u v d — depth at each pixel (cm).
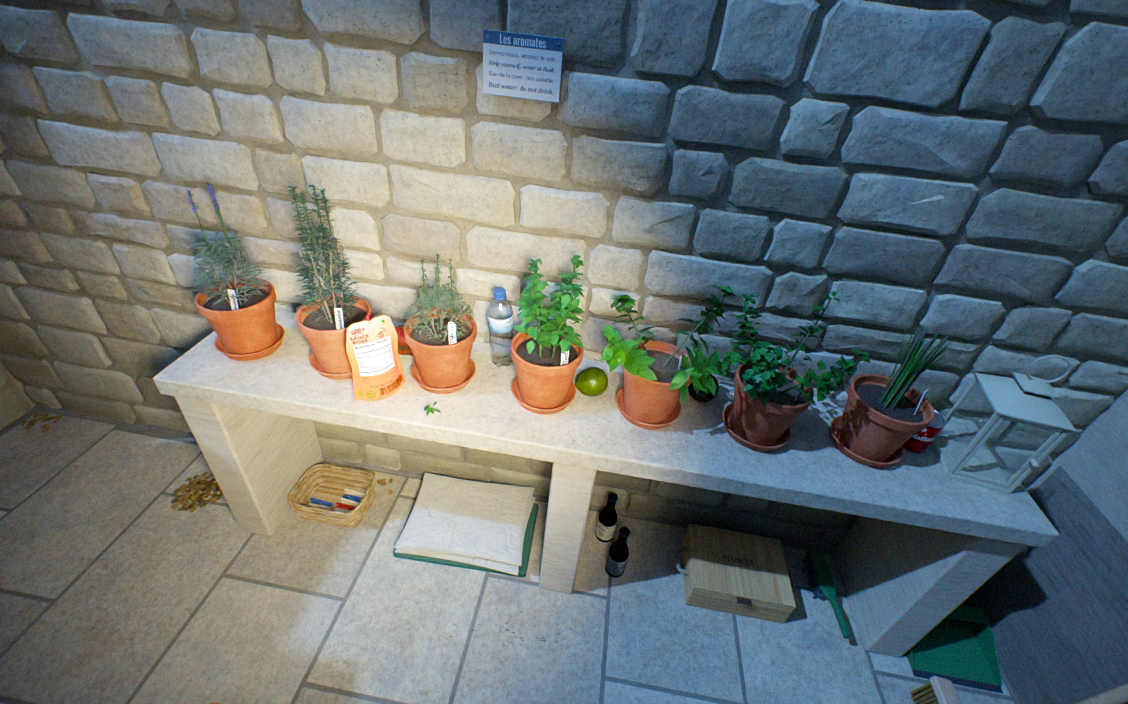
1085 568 117.6
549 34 90.1
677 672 128.3
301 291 132.1
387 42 96.1
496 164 105.2
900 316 111.1
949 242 102.0
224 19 97.2
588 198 106.5
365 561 145.2
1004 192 94.5
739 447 109.0
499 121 101.4
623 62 92.2
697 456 105.7
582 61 92.5
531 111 98.2
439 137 103.6
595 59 91.9
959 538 109.6
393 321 134.8
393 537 152.0
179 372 112.8
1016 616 133.1
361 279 129.0
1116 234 96.0
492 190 108.4
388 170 110.9
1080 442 123.6
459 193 110.1
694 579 138.8
